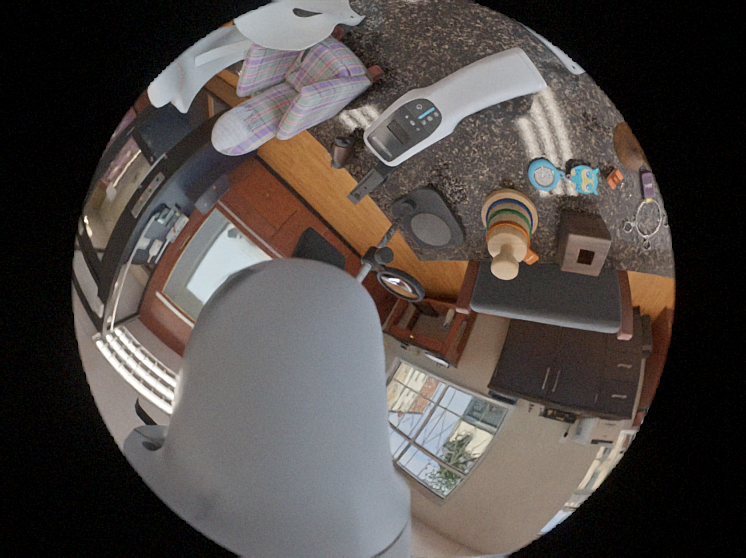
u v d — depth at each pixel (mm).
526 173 127
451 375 1566
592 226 80
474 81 52
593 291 127
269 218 1605
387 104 144
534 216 155
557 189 108
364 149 235
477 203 217
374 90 128
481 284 328
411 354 2072
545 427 584
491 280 314
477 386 1306
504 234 157
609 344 329
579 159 54
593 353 432
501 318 1547
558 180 98
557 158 79
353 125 196
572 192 91
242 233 1450
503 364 969
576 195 89
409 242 407
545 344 797
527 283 248
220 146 98
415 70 84
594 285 128
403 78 100
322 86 79
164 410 350
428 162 205
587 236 85
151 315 753
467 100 72
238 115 85
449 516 426
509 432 800
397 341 2013
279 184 1600
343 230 2101
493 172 159
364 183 238
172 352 906
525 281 253
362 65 84
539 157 97
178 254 990
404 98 100
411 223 325
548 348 762
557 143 64
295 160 1297
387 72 97
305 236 51
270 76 71
